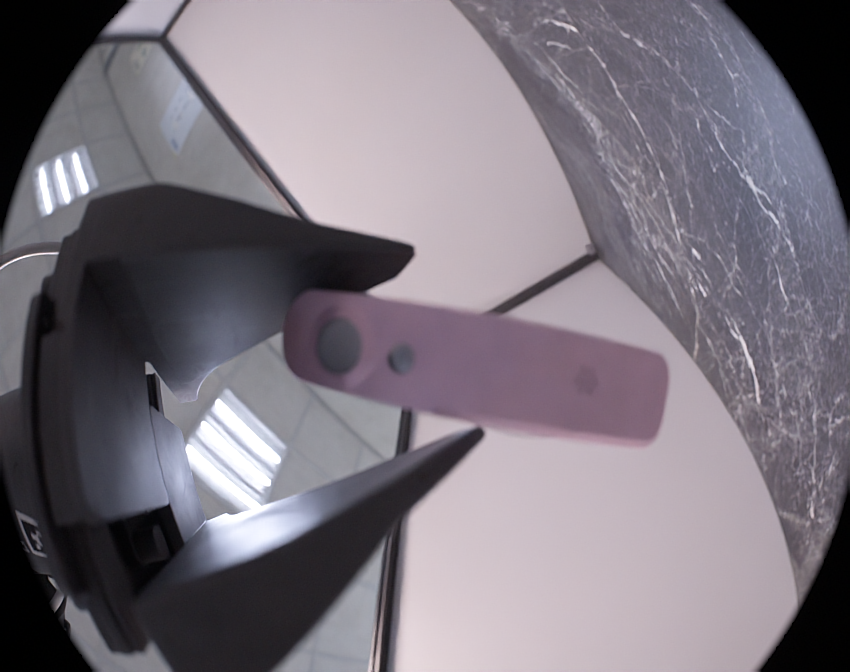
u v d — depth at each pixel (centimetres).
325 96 40.0
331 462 196.0
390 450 240.7
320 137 45.6
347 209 55.4
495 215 54.8
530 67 27.9
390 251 6.4
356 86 39.2
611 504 25.7
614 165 26.9
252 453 146.8
